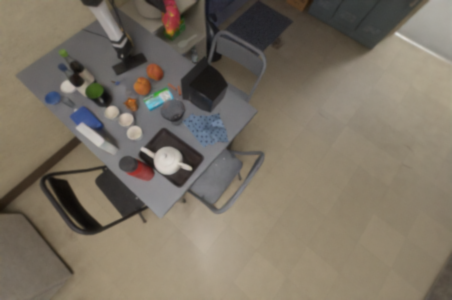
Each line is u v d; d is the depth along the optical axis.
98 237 1.434
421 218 1.517
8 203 1.489
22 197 1.513
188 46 1.497
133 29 1.100
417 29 2.142
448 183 1.608
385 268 1.404
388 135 1.735
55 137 1.433
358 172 1.624
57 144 1.488
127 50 0.898
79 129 0.766
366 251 1.437
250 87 1.867
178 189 0.826
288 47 2.030
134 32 1.093
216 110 0.948
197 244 1.431
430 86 1.908
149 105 0.929
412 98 1.861
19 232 1.283
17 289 0.989
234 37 1.038
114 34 0.811
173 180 0.831
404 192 1.578
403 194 1.573
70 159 1.614
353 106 1.822
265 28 2.102
